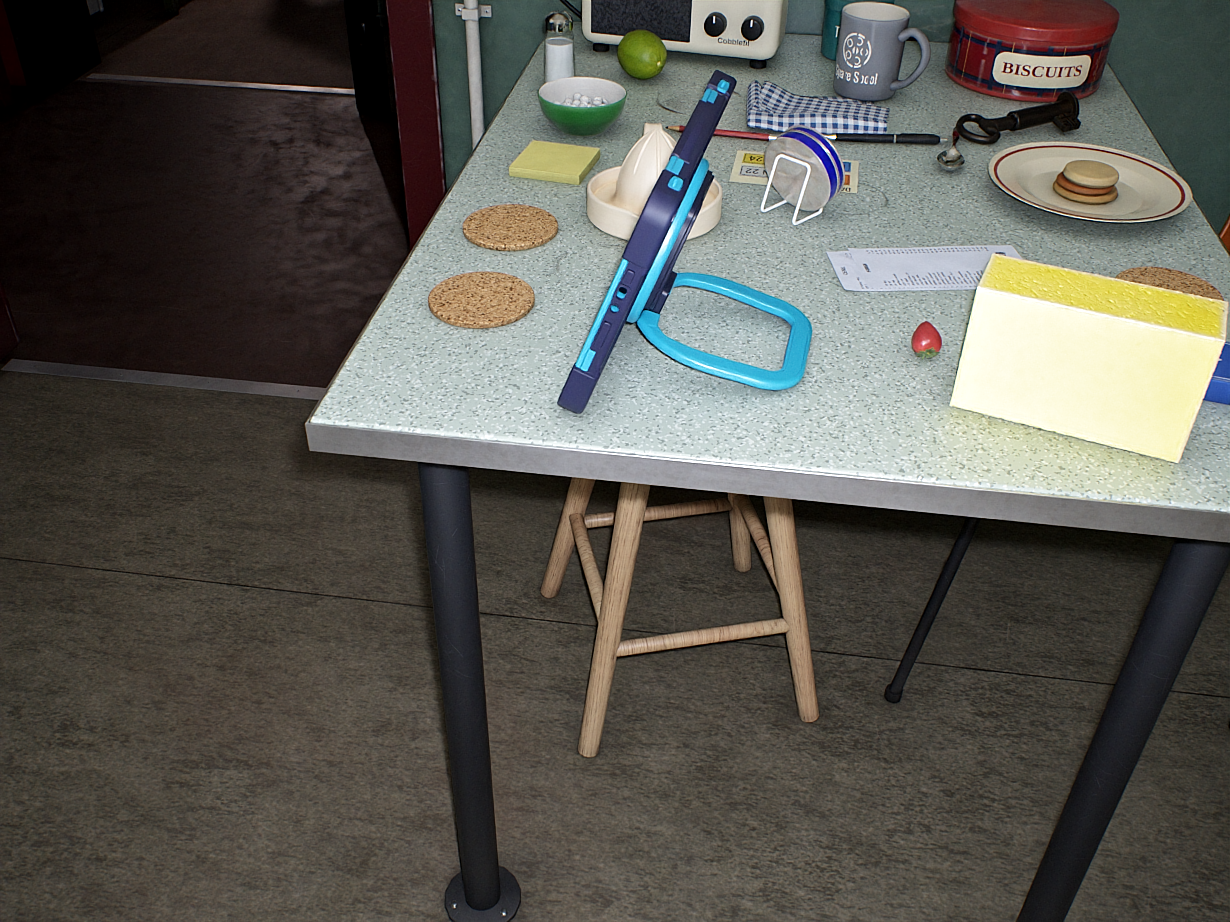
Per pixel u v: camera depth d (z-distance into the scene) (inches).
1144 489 30.66
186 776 58.02
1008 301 31.14
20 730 60.20
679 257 41.06
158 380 86.89
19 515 74.14
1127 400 31.20
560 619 67.26
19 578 69.43
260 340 91.78
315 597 68.47
